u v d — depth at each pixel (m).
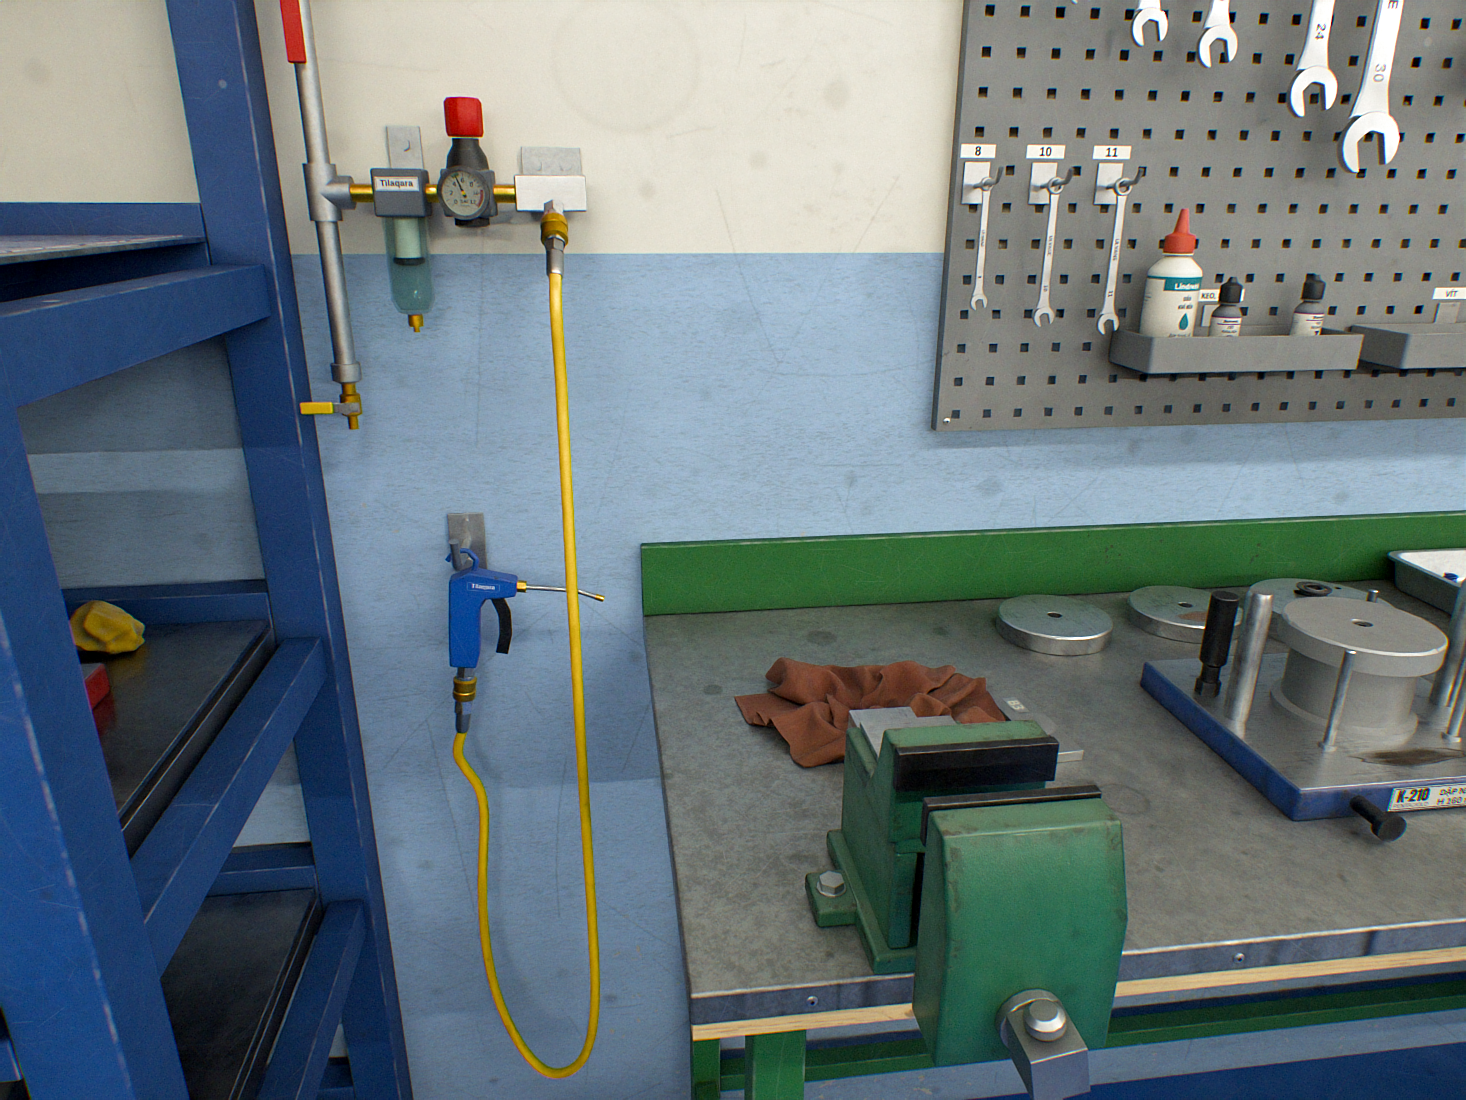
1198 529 1.241
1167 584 1.263
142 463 1.060
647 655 1.086
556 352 0.932
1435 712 0.906
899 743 0.587
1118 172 1.068
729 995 0.623
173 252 0.937
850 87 1.025
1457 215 1.139
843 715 0.932
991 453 1.188
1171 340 1.048
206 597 1.057
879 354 1.127
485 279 1.042
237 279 0.878
